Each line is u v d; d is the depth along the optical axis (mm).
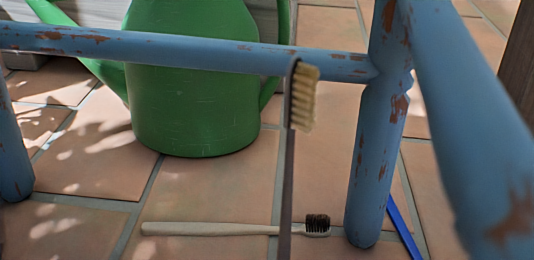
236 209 371
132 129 462
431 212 376
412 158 439
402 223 357
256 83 422
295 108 169
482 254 70
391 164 294
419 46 142
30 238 336
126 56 284
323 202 382
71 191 381
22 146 355
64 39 284
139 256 326
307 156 436
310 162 428
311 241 345
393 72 259
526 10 347
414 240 354
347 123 489
